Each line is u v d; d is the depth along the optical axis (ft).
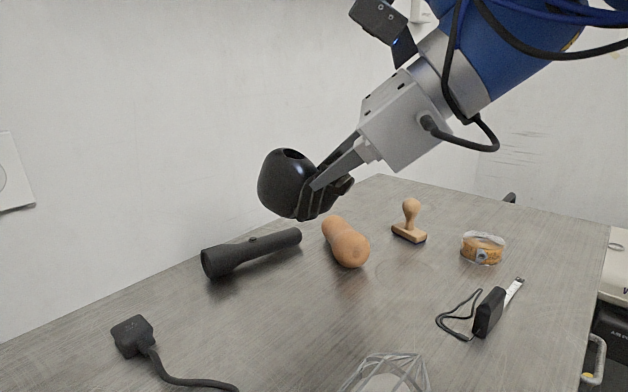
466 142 0.713
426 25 3.210
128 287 1.644
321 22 2.198
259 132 2.044
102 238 1.530
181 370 1.199
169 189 1.709
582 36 4.227
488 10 0.744
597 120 4.372
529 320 1.393
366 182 2.952
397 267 1.758
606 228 2.106
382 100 0.892
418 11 2.888
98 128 1.411
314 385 1.135
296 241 1.930
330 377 1.162
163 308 1.500
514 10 0.721
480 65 0.809
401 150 0.861
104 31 1.344
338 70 2.438
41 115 1.263
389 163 0.880
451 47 0.800
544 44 0.774
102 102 1.399
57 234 1.396
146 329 1.268
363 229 2.151
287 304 1.510
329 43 2.301
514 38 0.720
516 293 1.551
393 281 1.650
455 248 1.920
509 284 1.612
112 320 1.437
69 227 1.422
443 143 4.250
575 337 1.305
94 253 1.520
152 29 1.470
